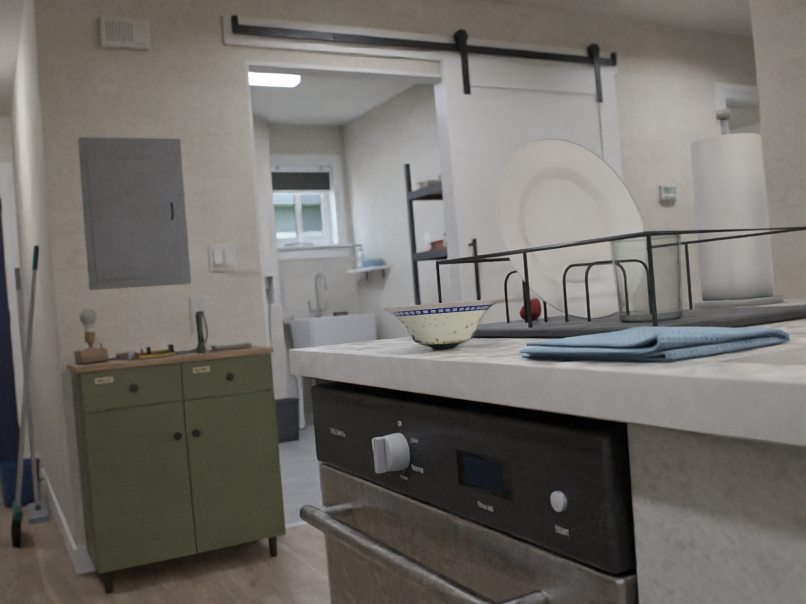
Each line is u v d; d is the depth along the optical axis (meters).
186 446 2.928
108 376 2.808
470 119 3.925
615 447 0.583
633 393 0.533
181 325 3.293
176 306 3.286
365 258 6.483
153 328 3.240
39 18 3.067
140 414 2.855
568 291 1.066
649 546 0.563
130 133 3.219
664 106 4.619
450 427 0.773
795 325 0.817
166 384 2.902
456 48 3.908
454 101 3.875
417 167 5.624
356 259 6.448
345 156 6.682
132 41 3.183
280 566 2.997
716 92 4.811
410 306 0.843
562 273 1.083
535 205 1.091
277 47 3.504
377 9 3.761
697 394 0.485
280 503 3.089
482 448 0.726
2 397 5.432
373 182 6.254
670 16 4.493
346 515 1.012
